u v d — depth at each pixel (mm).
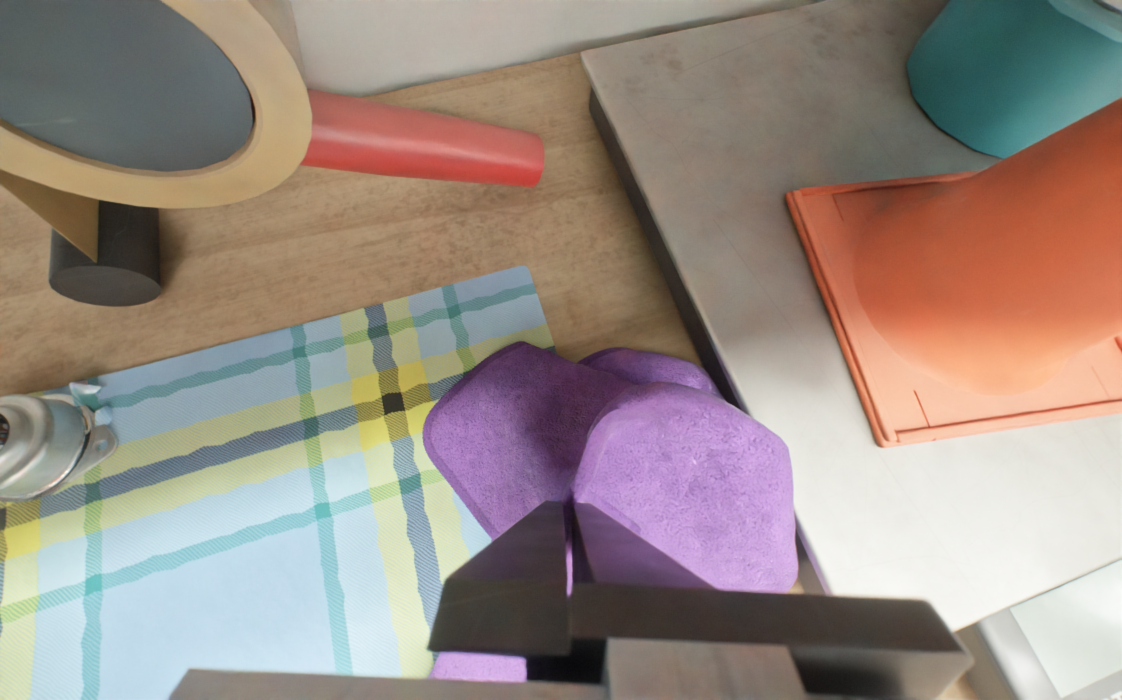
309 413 209
